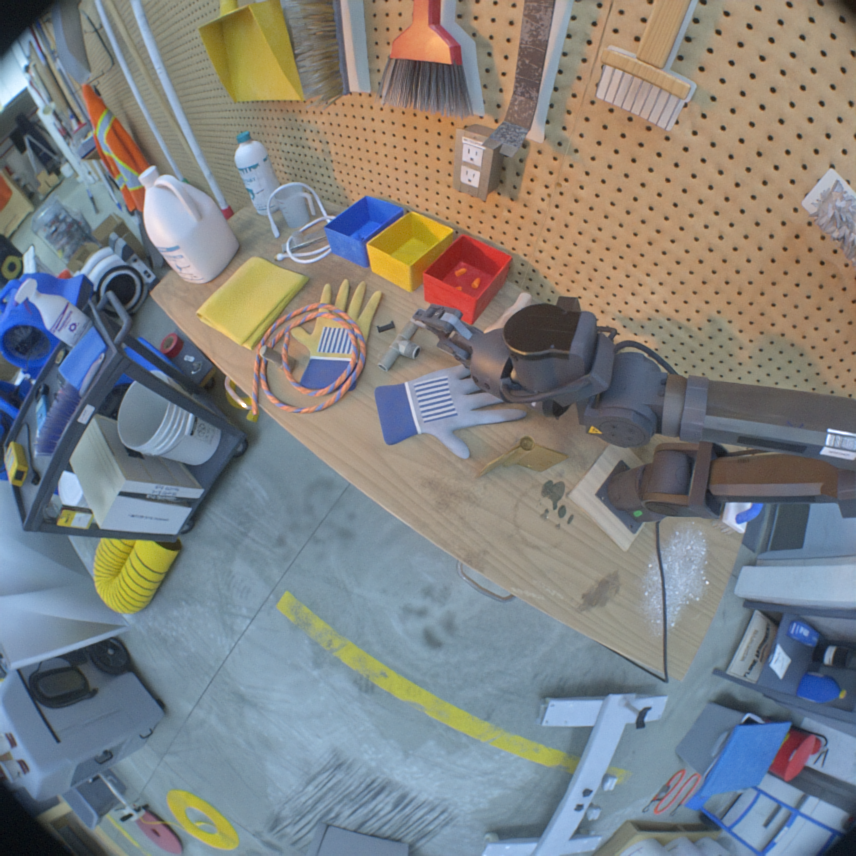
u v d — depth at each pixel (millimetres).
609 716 839
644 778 822
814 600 676
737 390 194
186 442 966
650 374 243
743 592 1108
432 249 545
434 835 727
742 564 1221
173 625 1016
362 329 546
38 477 417
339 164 570
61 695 376
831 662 592
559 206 417
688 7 81
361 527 1254
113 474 695
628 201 342
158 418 1029
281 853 560
